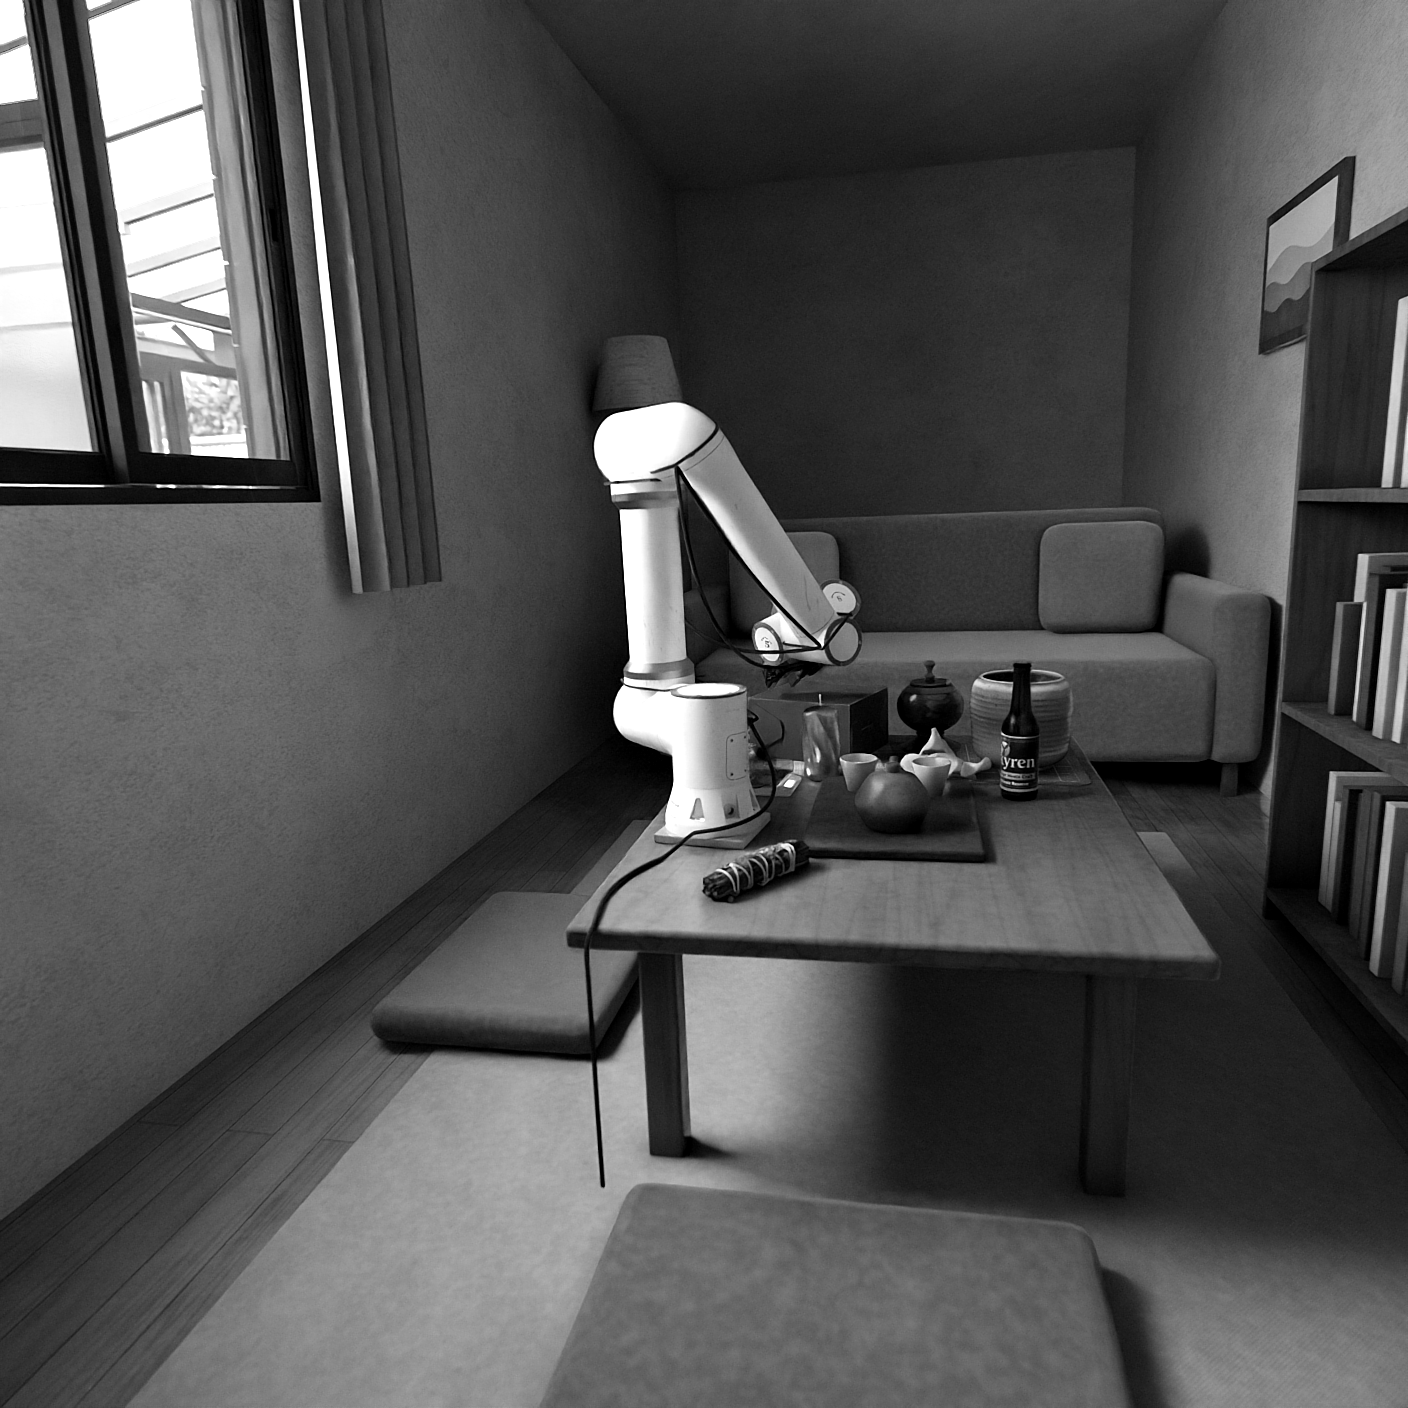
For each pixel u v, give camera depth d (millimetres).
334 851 2025
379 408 2018
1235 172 3092
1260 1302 1066
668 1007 1299
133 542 1501
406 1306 1107
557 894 2103
